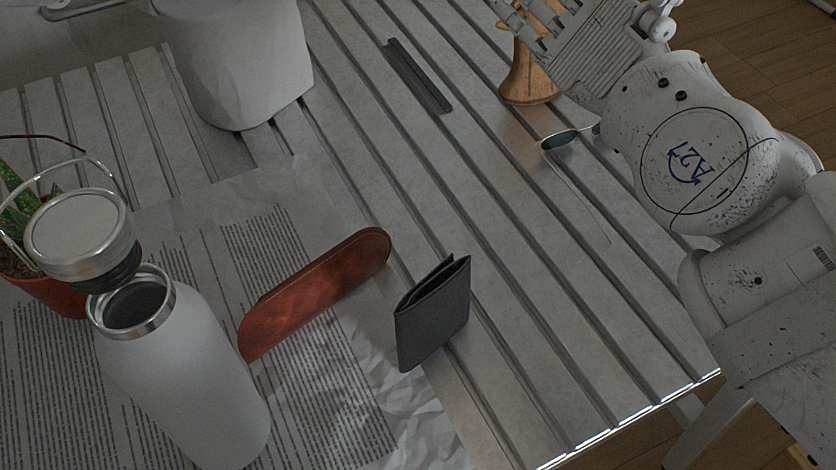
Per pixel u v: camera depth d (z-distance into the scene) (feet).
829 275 0.977
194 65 2.386
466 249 2.233
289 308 1.952
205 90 2.477
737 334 1.064
